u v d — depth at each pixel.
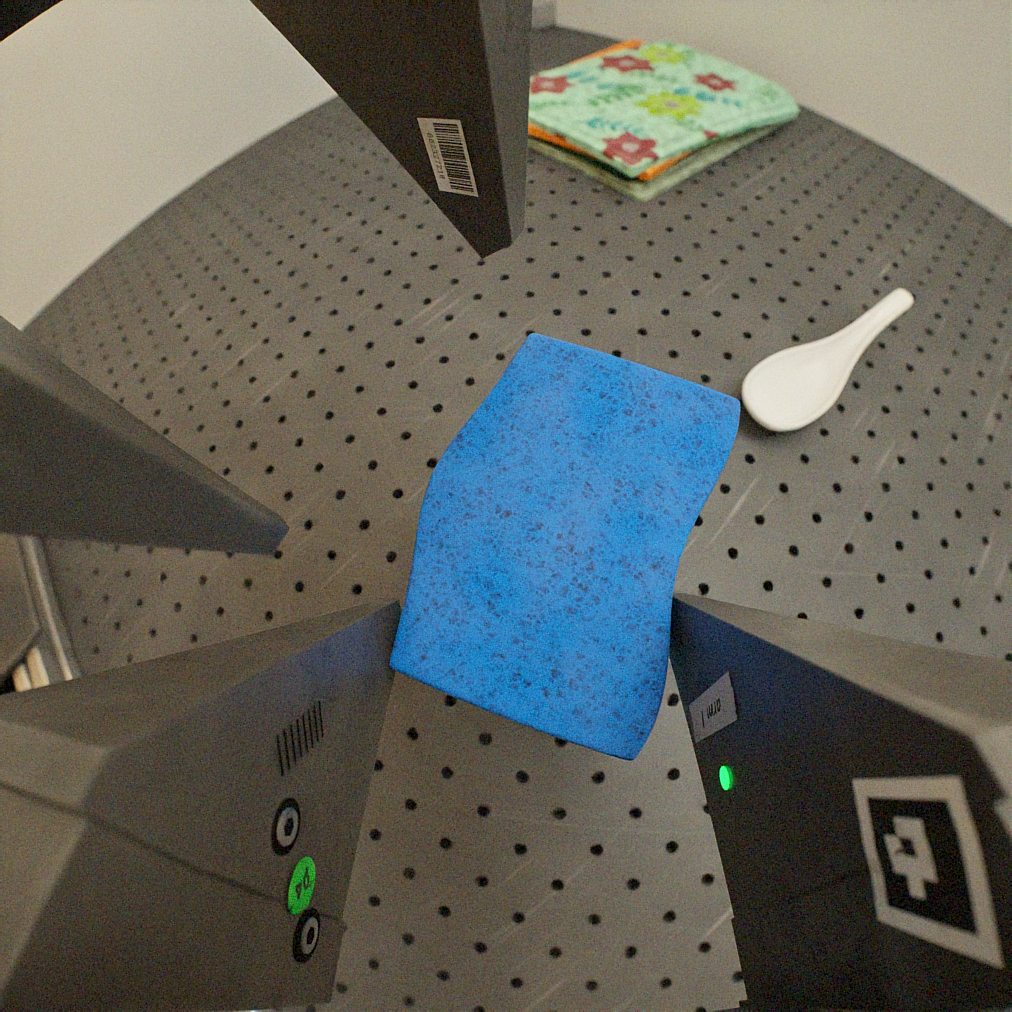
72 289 0.371
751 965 0.050
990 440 0.222
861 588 0.201
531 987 0.151
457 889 0.171
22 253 0.318
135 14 0.250
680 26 0.387
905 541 0.206
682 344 0.260
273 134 0.427
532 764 0.190
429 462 0.250
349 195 0.349
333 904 0.059
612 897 0.164
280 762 0.052
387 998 0.152
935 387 0.236
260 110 0.404
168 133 0.352
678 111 0.313
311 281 0.311
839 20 0.276
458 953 0.159
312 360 0.281
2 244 0.297
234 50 0.335
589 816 0.179
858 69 0.299
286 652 0.061
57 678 0.198
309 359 0.282
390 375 0.270
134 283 0.350
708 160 0.323
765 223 0.296
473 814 0.183
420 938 0.163
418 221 0.323
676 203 0.308
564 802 0.182
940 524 0.206
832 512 0.216
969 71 0.231
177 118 0.348
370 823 0.184
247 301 0.313
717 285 0.275
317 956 0.051
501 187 0.069
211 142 0.393
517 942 0.160
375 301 0.294
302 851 0.054
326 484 0.248
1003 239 0.283
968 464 0.216
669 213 0.304
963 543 0.201
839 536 0.211
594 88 0.337
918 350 0.251
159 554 0.243
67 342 0.336
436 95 0.056
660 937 0.155
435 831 0.181
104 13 0.233
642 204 0.310
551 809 0.182
